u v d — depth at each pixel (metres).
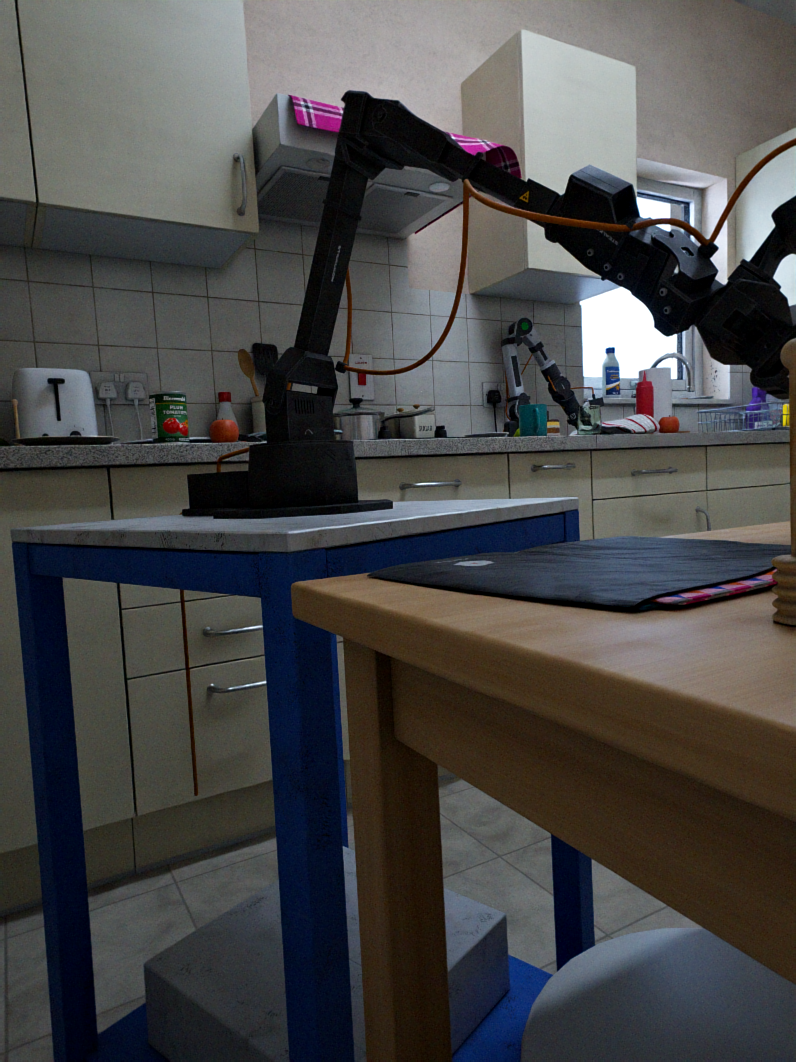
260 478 0.797
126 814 1.446
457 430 2.489
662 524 2.191
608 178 0.621
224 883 1.468
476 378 2.520
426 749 0.401
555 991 0.507
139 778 1.455
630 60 2.825
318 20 2.186
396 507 0.848
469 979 0.849
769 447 2.433
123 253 1.898
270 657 0.537
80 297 1.884
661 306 0.596
